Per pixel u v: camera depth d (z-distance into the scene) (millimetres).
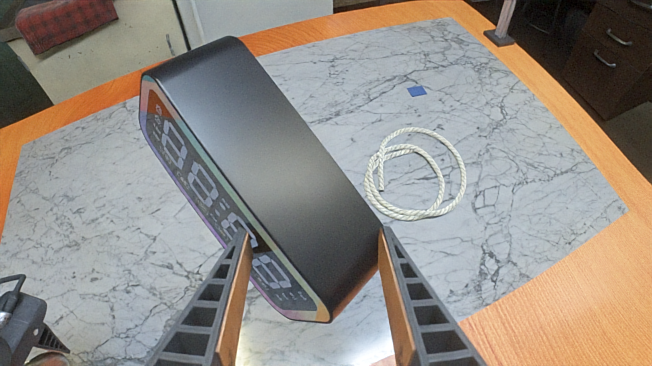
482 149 556
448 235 472
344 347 395
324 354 391
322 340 400
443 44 728
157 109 158
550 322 389
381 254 161
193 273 452
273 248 151
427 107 613
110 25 812
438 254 457
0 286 432
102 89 694
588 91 1624
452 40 738
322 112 612
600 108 1580
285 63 696
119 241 480
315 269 150
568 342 370
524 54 717
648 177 1385
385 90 640
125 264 459
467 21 792
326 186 166
